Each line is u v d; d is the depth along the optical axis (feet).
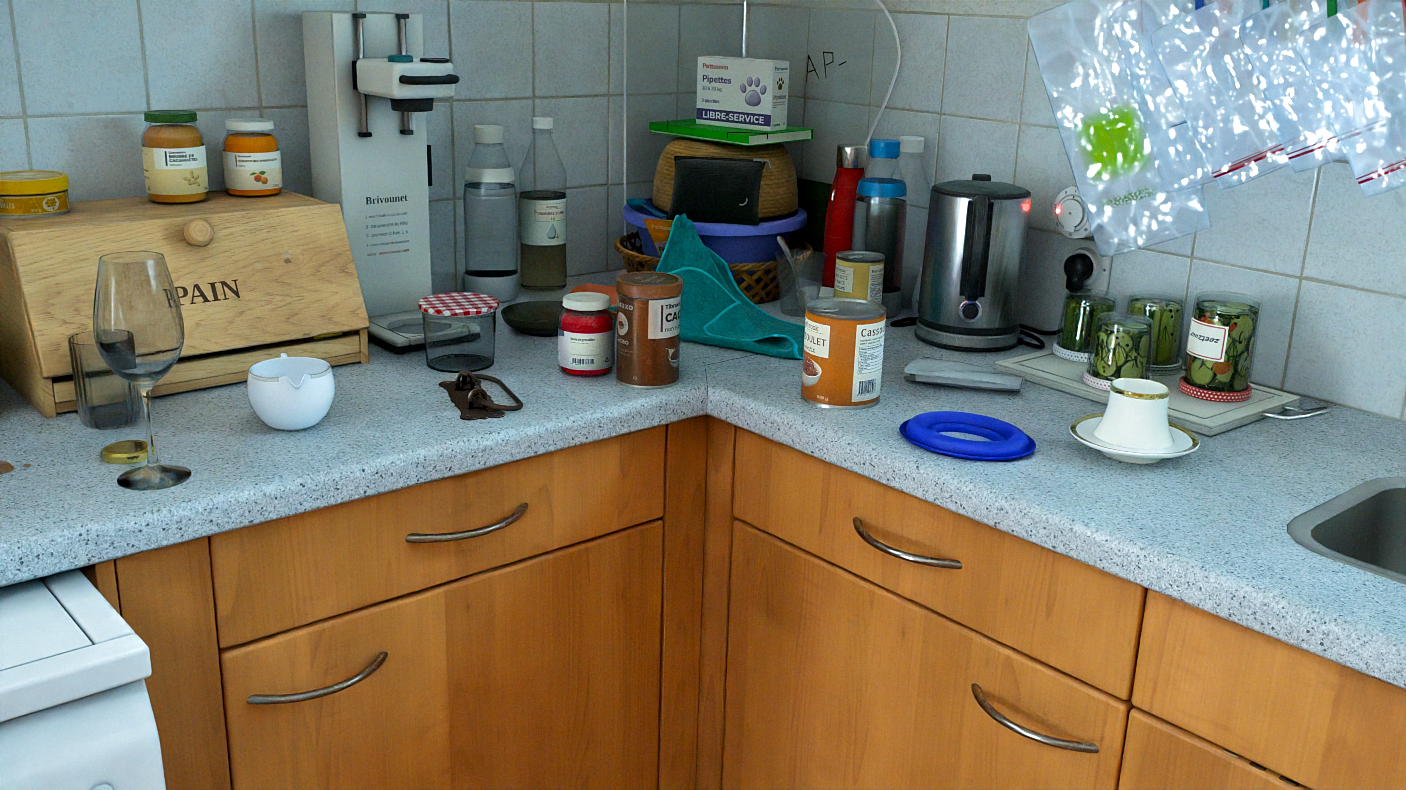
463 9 6.561
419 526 4.833
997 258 5.994
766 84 6.893
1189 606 4.045
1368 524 4.534
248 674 4.519
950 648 4.840
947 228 6.024
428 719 5.085
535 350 5.921
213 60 5.817
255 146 5.672
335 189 5.925
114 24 5.513
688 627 5.936
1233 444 4.964
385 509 4.717
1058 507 4.298
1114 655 4.290
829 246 6.974
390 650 4.886
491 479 4.997
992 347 6.117
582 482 5.302
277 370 4.900
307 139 6.194
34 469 4.341
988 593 4.654
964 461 4.692
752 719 5.828
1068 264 6.222
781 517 5.436
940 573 4.813
